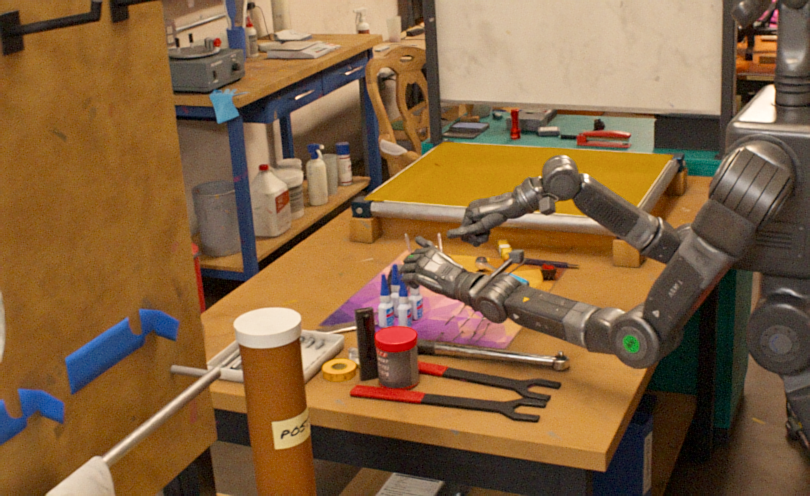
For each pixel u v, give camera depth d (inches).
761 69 216.48
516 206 83.44
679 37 122.03
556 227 102.04
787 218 68.49
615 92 126.88
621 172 113.96
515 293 80.16
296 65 188.12
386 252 107.39
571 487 74.53
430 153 123.87
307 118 237.54
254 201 190.55
